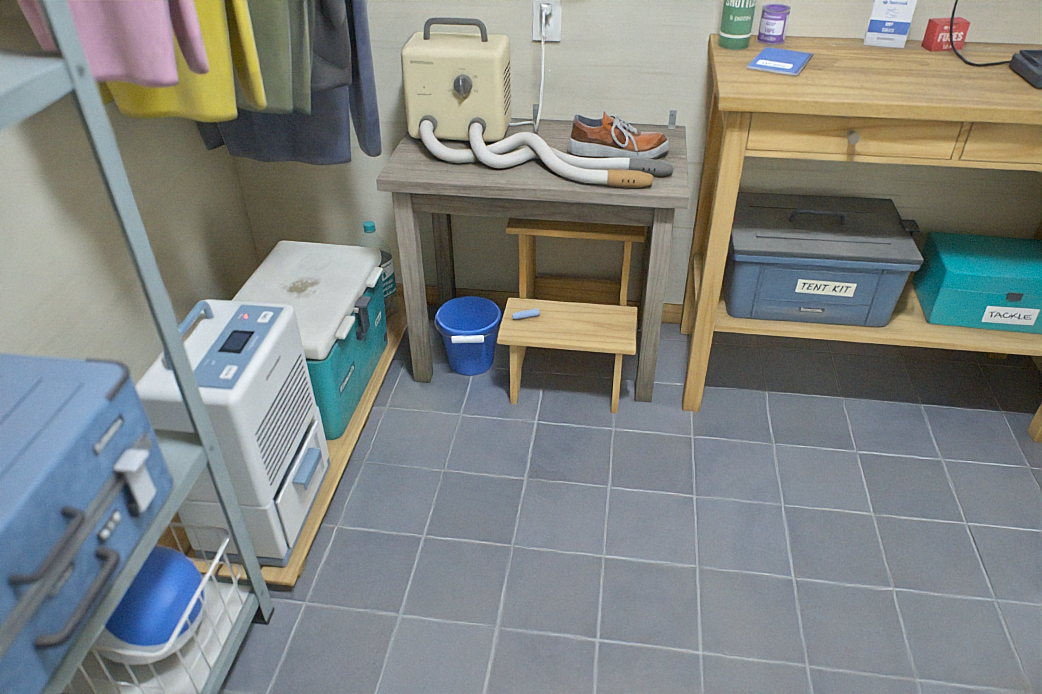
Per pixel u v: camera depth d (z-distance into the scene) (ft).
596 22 6.199
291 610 5.262
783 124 5.179
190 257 6.799
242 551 4.722
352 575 5.479
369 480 6.183
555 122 6.667
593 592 5.352
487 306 7.200
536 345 6.421
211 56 4.470
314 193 7.516
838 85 5.171
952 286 5.975
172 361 3.974
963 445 6.426
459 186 5.771
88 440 3.242
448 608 5.263
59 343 5.283
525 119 6.726
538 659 4.966
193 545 5.342
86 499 3.257
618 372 6.527
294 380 5.274
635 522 5.826
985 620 5.155
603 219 5.884
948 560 5.533
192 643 4.693
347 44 5.353
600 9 6.136
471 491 6.083
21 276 4.900
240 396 4.513
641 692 4.787
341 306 6.114
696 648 5.016
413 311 6.638
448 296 7.792
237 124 6.230
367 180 7.348
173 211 6.488
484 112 6.094
